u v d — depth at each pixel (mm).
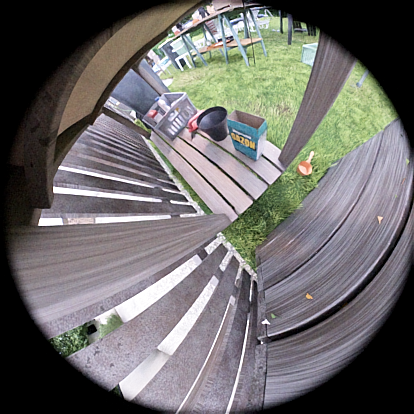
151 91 523
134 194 339
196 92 828
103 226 55
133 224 82
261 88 521
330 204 201
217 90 712
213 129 333
